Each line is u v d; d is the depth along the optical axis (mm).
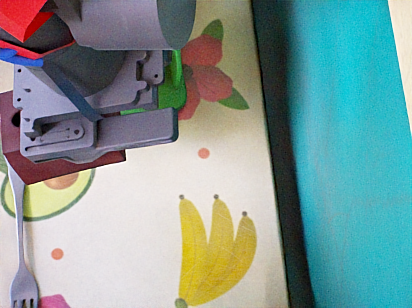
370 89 608
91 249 867
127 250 868
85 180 893
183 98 920
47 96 702
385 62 568
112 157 803
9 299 848
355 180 665
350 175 680
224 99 929
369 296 643
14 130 786
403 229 549
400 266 560
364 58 619
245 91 932
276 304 851
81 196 887
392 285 581
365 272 651
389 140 569
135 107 690
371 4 593
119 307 847
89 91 688
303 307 921
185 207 885
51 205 883
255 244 873
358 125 647
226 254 868
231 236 875
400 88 539
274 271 863
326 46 740
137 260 864
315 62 789
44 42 625
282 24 952
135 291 853
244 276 861
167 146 908
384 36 567
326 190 773
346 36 668
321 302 823
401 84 536
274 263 866
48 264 861
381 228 600
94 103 690
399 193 553
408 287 545
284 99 967
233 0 972
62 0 579
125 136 703
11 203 883
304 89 848
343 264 722
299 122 884
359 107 641
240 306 850
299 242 923
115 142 704
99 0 584
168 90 923
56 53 639
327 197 770
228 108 925
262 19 1098
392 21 547
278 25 979
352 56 653
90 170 897
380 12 573
